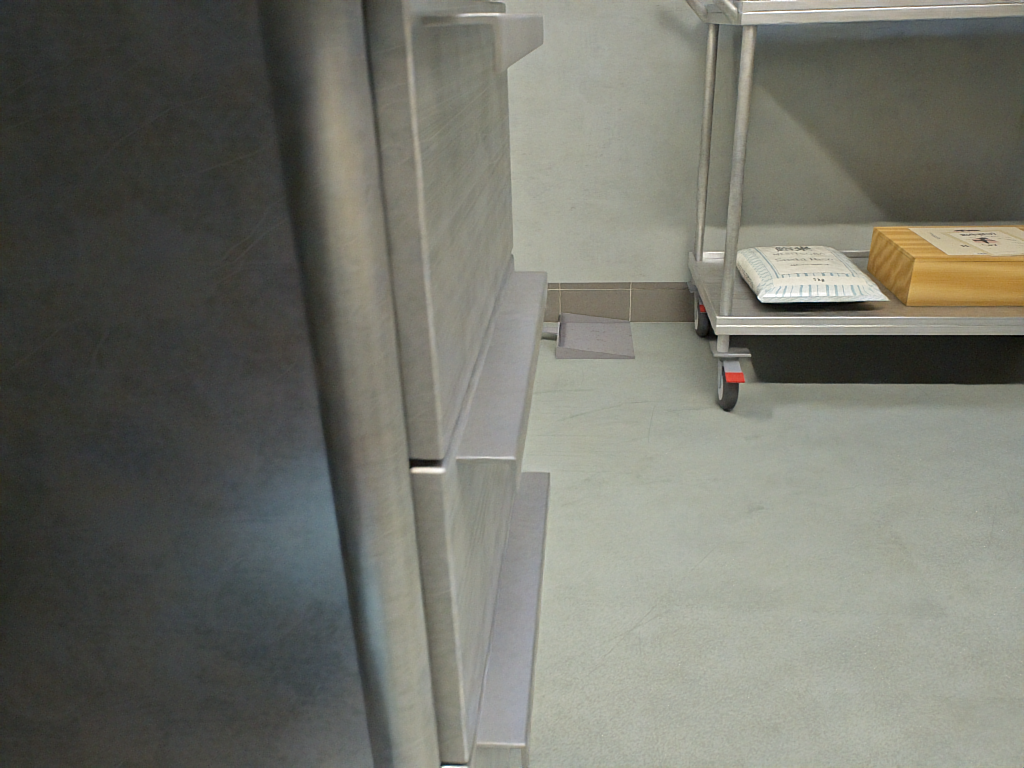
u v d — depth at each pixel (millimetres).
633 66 2003
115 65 337
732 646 1116
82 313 389
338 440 353
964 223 2102
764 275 1796
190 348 392
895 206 2098
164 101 342
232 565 449
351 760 510
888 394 1822
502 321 640
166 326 388
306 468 417
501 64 355
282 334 385
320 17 280
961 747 954
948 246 1788
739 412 1763
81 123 349
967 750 950
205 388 401
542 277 744
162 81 339
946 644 1108
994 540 1317
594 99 2044
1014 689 1032
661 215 2157
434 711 489
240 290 377
